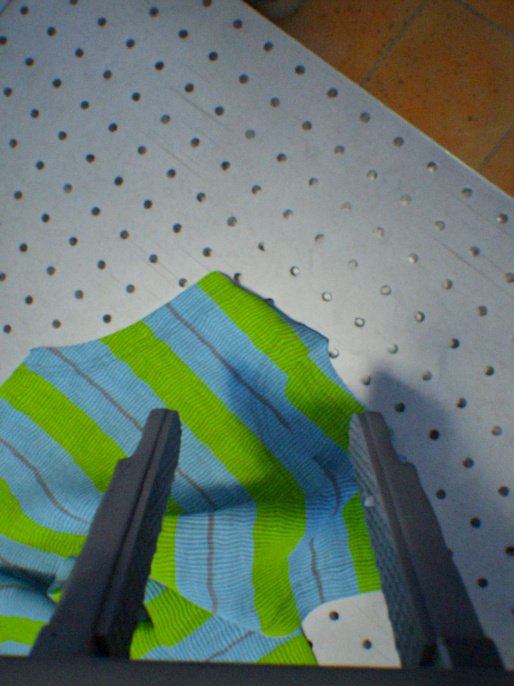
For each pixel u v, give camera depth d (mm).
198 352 287
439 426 272
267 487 279
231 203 288
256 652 269
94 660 91
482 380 269
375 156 277
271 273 285
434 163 275
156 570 244
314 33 1030
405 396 274
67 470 291
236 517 244
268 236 285
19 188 306
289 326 271
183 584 241
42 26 305
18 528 283
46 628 106
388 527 135
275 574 262
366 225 278
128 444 292
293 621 264
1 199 308
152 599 250
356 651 277
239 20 289
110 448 294
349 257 279
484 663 99
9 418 302
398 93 1007
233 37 289
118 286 297
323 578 276
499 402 268
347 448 277
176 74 293
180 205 292
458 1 993
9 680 88
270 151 285
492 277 269
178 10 293
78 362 297
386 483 150
